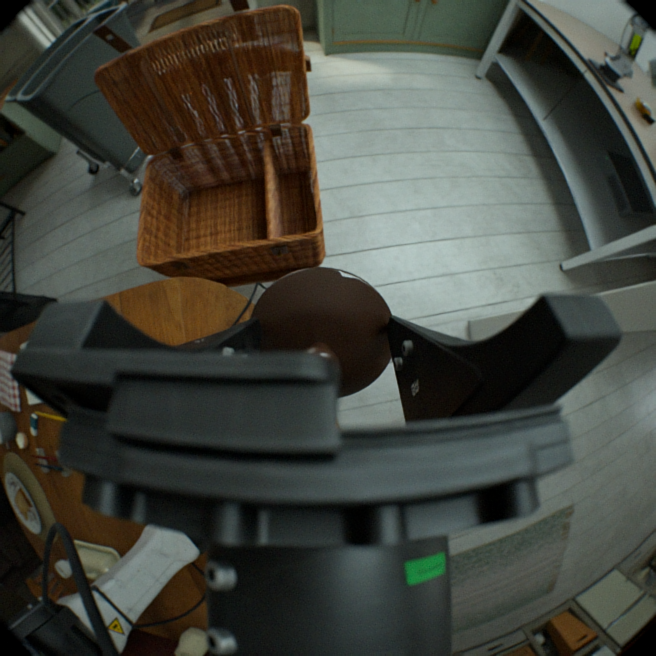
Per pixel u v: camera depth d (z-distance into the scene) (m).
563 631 0.762
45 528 0.442
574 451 1.147
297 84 0.477
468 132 1.257
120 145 0.963
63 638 0.059
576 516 1.116
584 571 1.070
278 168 0.758
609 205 0.987
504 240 1.219
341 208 1.240
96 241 1.262
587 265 1.204
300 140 0.643
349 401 1.192
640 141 0.471
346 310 0.153
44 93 0.441
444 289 1.211
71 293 1.249
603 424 1.149
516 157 1.246
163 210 0.680
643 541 1.041
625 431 1.140
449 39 1.141
